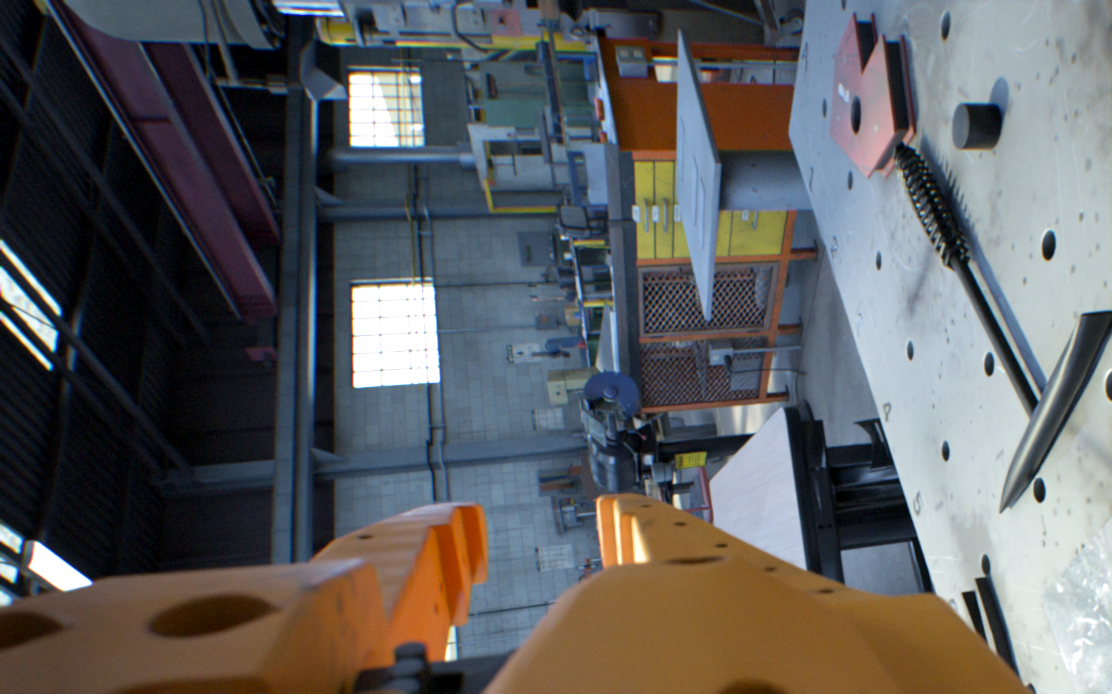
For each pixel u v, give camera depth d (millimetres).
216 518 13038
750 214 3516
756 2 3574
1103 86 414
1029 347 514
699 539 101
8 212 10329
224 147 12998
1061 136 453
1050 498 514
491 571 13302
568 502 13196
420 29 3768
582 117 13154
